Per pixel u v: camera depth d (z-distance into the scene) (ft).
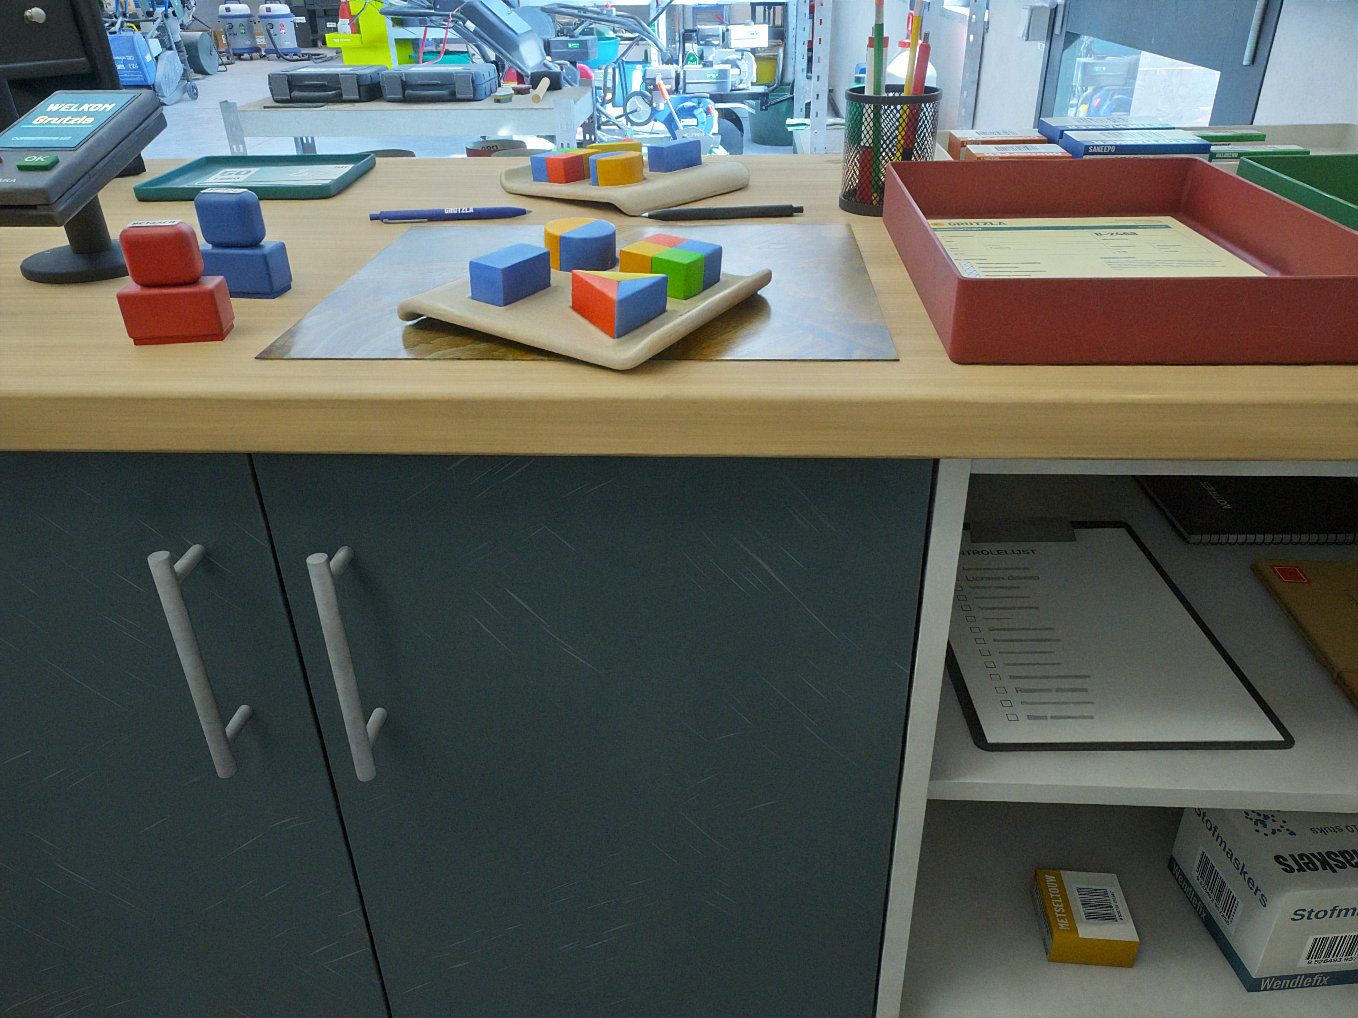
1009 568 3.021
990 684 2.552
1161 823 3.284
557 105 8.428
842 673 2.102
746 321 2.068
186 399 1.804
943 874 3.118
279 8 39.428
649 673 2.131
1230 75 4.665
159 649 2.173
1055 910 2.862
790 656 2.088
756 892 2.438
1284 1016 2.700
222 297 2.033
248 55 42.520
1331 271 2.047
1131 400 1.706
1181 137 3.037
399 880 2.488
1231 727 2.401
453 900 2.513
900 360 1.872
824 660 2.088
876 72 2.681
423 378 1.838
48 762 2.355
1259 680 2.572
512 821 2.368
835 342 1.949
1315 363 1.803
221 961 2.678
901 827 2.306
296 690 2.208
